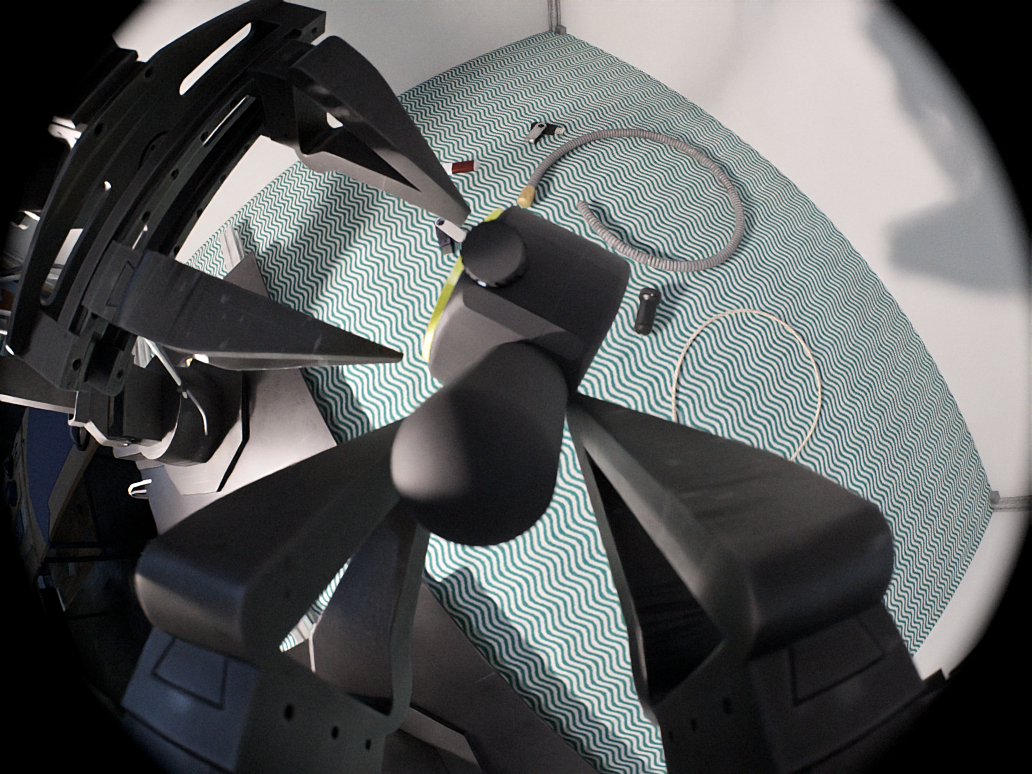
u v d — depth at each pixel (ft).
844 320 1.311
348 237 1.627
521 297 0.258
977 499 0.971
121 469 4.578
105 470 4.623
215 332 0.226
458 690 1.007
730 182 1.478
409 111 1.843
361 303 1.525
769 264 1.407
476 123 1.750
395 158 0.333
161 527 1.235
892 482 1.109
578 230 1.516
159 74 0.169
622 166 1.591
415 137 0.328
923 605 0.910
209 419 1.223
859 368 1.252
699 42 1.323
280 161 1.765
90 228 0.187
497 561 1.228
